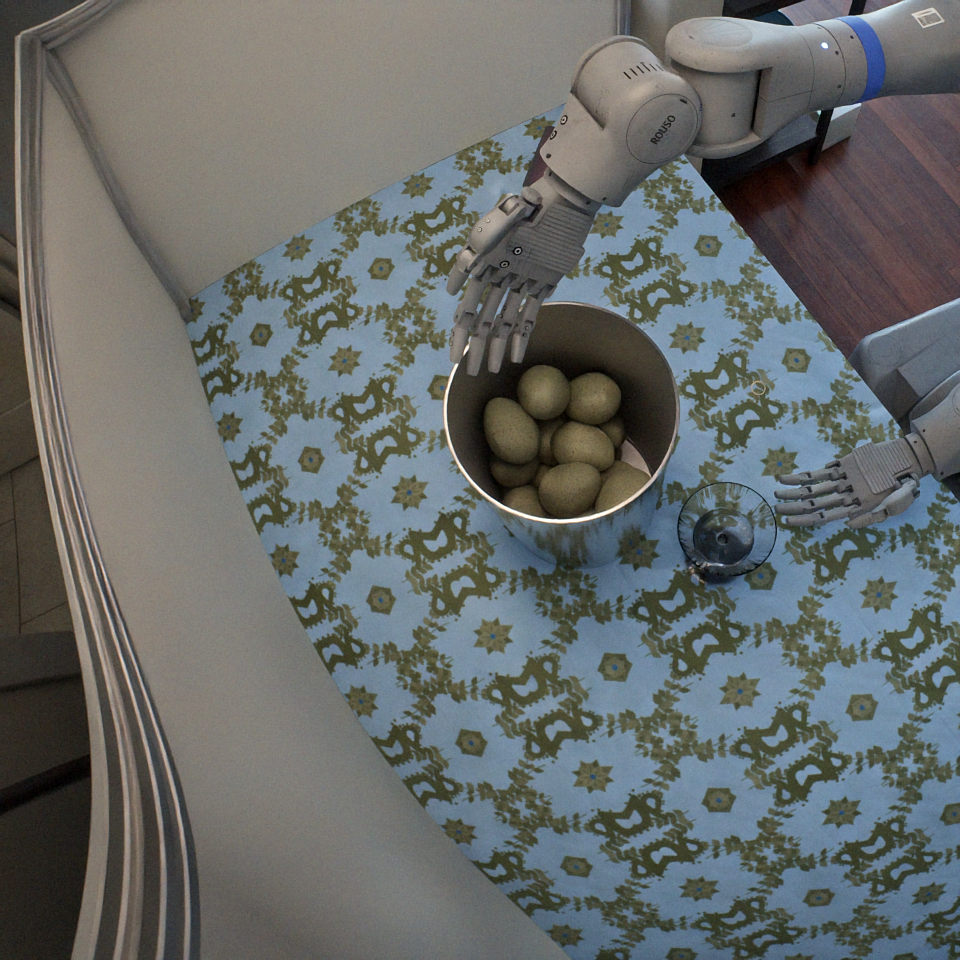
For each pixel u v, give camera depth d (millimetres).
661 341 1177
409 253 1193
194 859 291
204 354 1055
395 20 1012
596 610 977
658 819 841
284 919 340
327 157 1112
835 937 742
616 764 876
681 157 1344
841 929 752
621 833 822
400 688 878
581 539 819
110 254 747
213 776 357
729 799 868
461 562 981
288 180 1089
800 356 1193
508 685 909
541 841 796
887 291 2143
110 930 269
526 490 940
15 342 1230
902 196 2304
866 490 962
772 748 911
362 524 982
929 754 921
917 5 788
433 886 549
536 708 899
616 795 852
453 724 867
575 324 892
